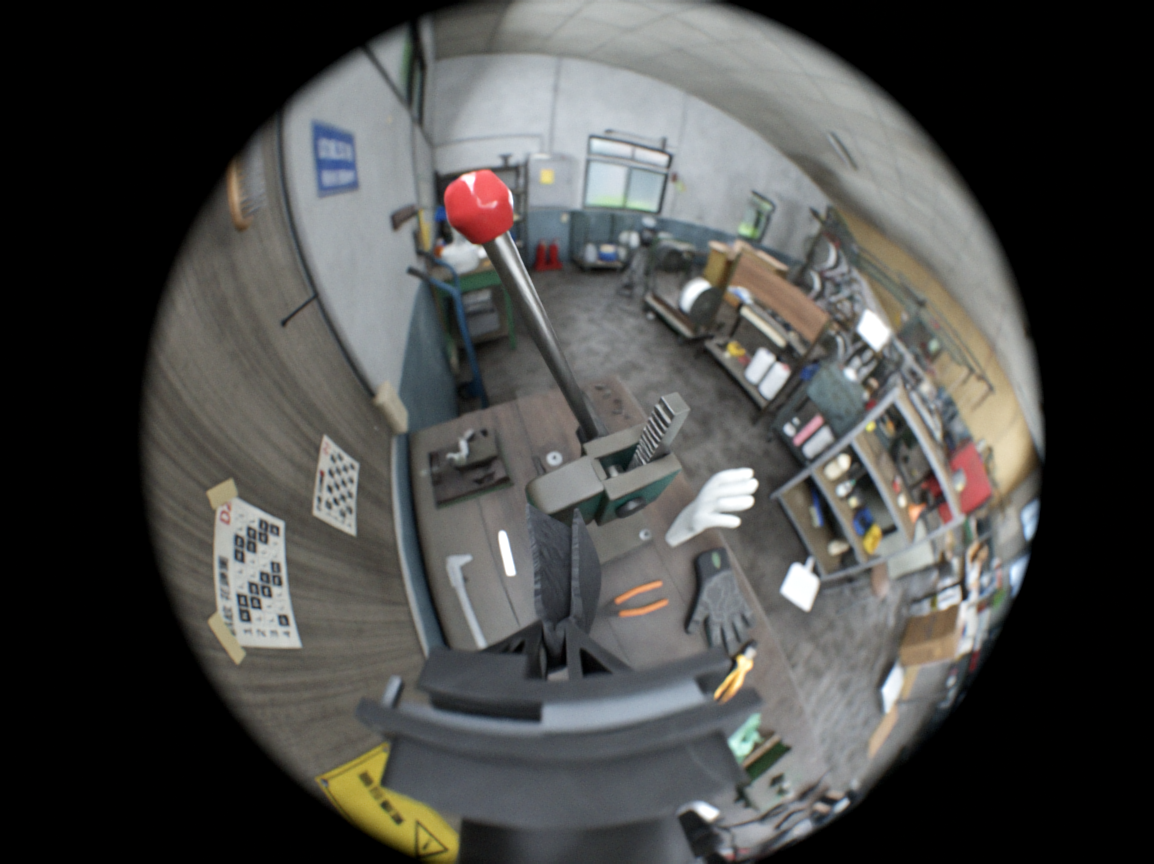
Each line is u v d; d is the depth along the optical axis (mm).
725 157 2393
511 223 97
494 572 480
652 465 265
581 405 248
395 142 394
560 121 1608
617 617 452
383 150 325
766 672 358
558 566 148
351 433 307
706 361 2393
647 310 2851
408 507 515
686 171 2638
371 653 157
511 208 91
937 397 2531
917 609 798
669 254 3516
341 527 218
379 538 304
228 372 61
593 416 721
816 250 1835
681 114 1653
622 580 498
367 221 387
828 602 1114
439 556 478
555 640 84
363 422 356
